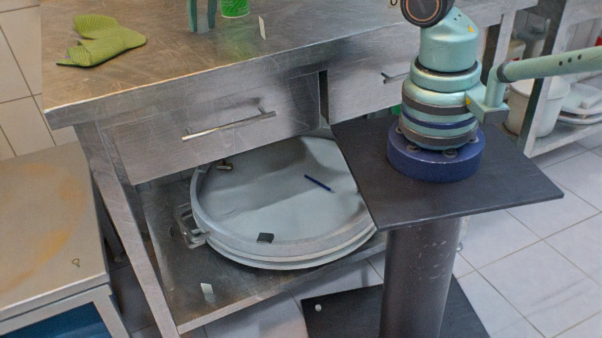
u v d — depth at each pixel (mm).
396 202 796
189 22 973
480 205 776
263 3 1136
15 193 1255
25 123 1442
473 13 1043
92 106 797
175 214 1430
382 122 1003
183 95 856
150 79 834
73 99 791
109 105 808
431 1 697
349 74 1049
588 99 1837
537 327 1384
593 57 478
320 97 1113
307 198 1500
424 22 723
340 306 1473
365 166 882
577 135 1827
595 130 1863
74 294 1022
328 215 1430
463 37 712
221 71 862
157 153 952
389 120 1007
